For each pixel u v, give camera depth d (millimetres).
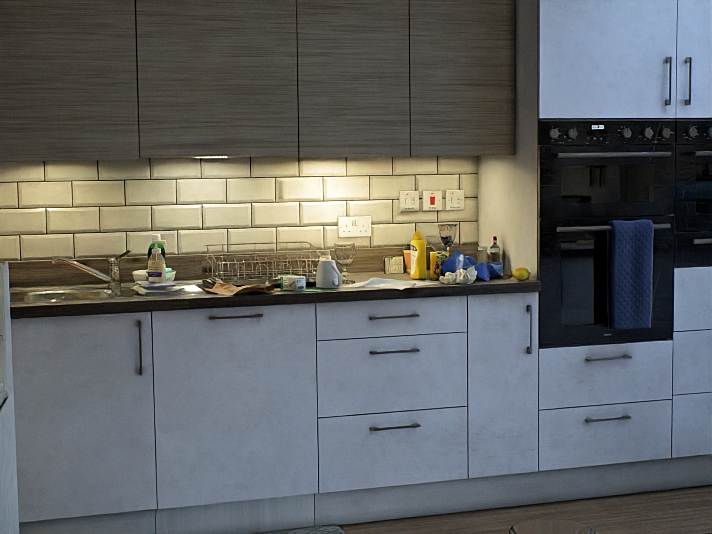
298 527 4405
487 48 4620
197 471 4206
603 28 4527
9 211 4510
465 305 4457
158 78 4255
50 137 4162
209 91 4313
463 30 4584
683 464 4878
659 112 4630
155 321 4115
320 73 4431
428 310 4414
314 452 4330
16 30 4097
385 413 4399
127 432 4120
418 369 4423
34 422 4023
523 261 4664
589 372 4638
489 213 4968
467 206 5064
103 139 4216
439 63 4567
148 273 4311
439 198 5013
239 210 4772
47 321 4007
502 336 4513
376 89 4501
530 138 4559
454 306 4444
